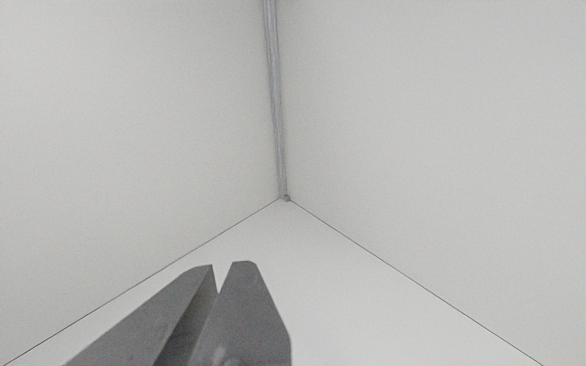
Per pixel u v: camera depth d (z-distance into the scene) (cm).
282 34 51.3
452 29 30.2
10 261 38.1
